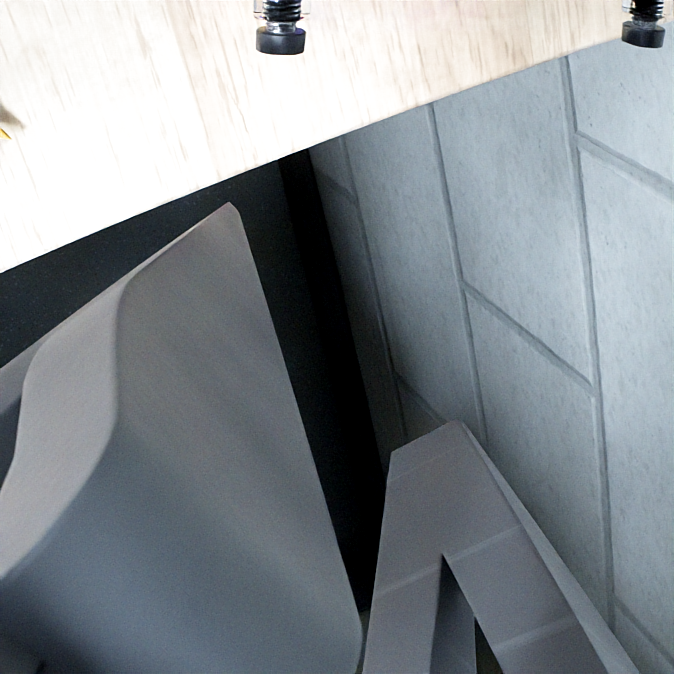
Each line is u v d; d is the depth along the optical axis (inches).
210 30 12.90
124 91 13.01
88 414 2.44
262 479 2.83
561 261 32.56
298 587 2.58
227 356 3.28
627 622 39.10
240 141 13.83
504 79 30.63
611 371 32.73
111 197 13.71
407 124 37.88
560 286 33.31
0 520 2.43
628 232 28.55
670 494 32.57
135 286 3.00
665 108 24.61
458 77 14.23
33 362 2.99
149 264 3.25
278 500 2.82
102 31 12.51
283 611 2.53
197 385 2.88
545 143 30.28
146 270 3.18
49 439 2.52
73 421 2.48
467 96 33.08
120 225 51.43
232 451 2.77
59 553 2.25
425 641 5.39
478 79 14.33
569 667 4.79
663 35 9.30
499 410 41.77
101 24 12.46
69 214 13.66
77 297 52.74
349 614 2.72
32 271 51.29
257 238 54.02
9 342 52.88
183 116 13.41
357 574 66.11
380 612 5.65
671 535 33.55
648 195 26.93
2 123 12.76
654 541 34.75
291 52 8.40
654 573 35.65
